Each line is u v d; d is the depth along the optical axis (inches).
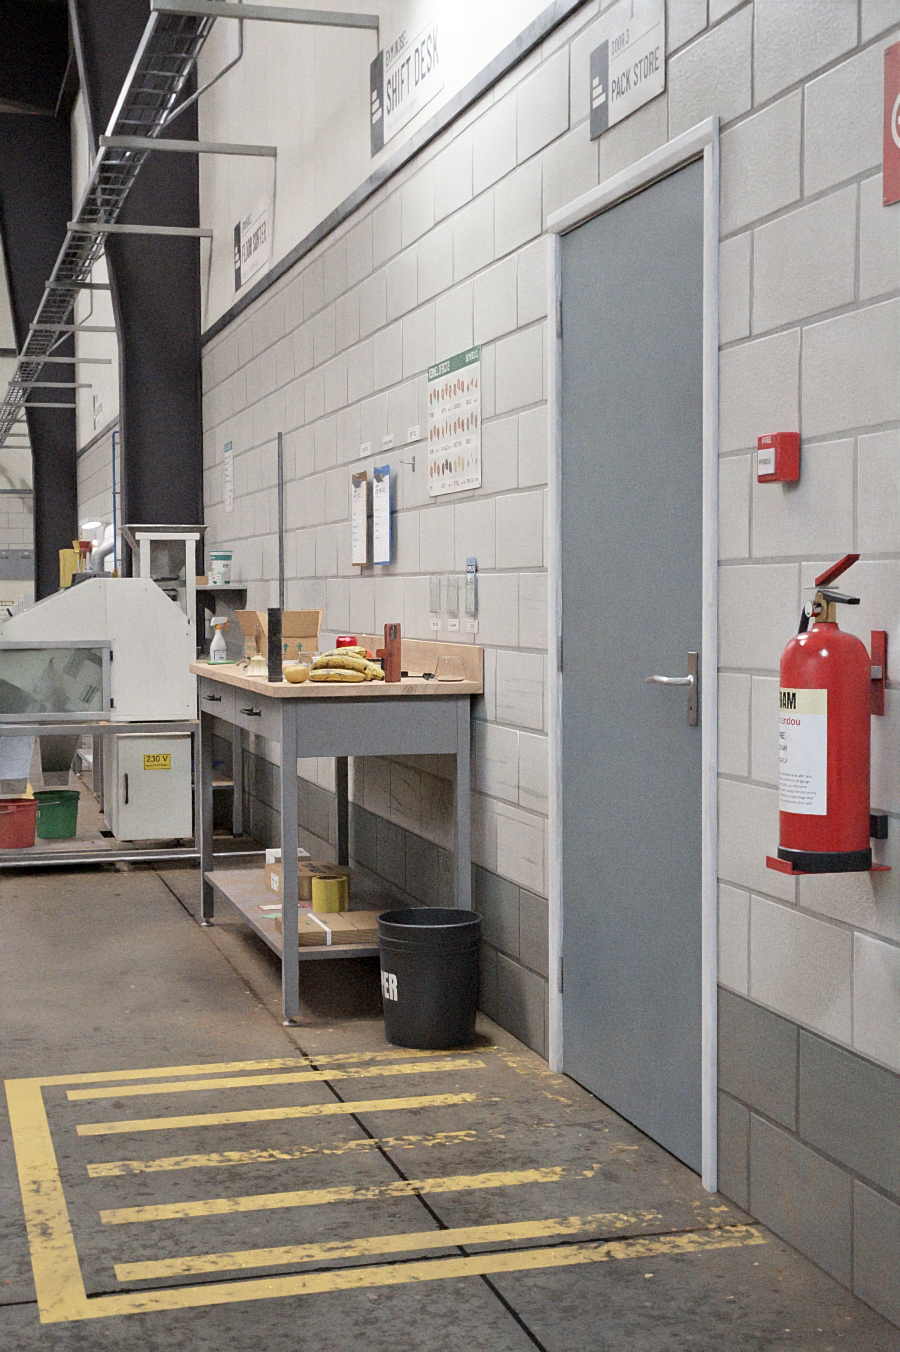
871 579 120.25
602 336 167.28
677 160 148.78
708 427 143.43
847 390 123.05
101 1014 208.21
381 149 245.92
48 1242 135.47
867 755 116.95
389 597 246.39
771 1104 136.15
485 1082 178.55
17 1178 150.35
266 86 326.34
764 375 135.08
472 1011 194.11
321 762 291.42
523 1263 130.63
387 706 203.04
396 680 204.84
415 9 227.38
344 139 267.23
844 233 123.14
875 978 120.71
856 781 116.18
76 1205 143.64
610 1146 157.95
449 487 216.45
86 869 316.98
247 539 355.53
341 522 274.40
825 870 115.95
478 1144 158.66
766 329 134.67
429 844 228.79
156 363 410.92
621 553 163.62
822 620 117.55
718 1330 118.92
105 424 630.56
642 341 157.99
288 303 310.86
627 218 160.88
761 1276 128.17
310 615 253.09
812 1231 130.26
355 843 268.73
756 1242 134.69
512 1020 196.91
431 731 204.54
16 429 1006.58
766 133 134.18
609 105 164.09
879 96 118.41
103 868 318.00
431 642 223.58
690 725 149.42
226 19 366.91
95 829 339.66
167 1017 206.51
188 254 411.77
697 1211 141.47
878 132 118.59
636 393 159.52
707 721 144.58
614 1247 133.73
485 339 201.98
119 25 405.52
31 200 748.31
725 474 141.90
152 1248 134.15
